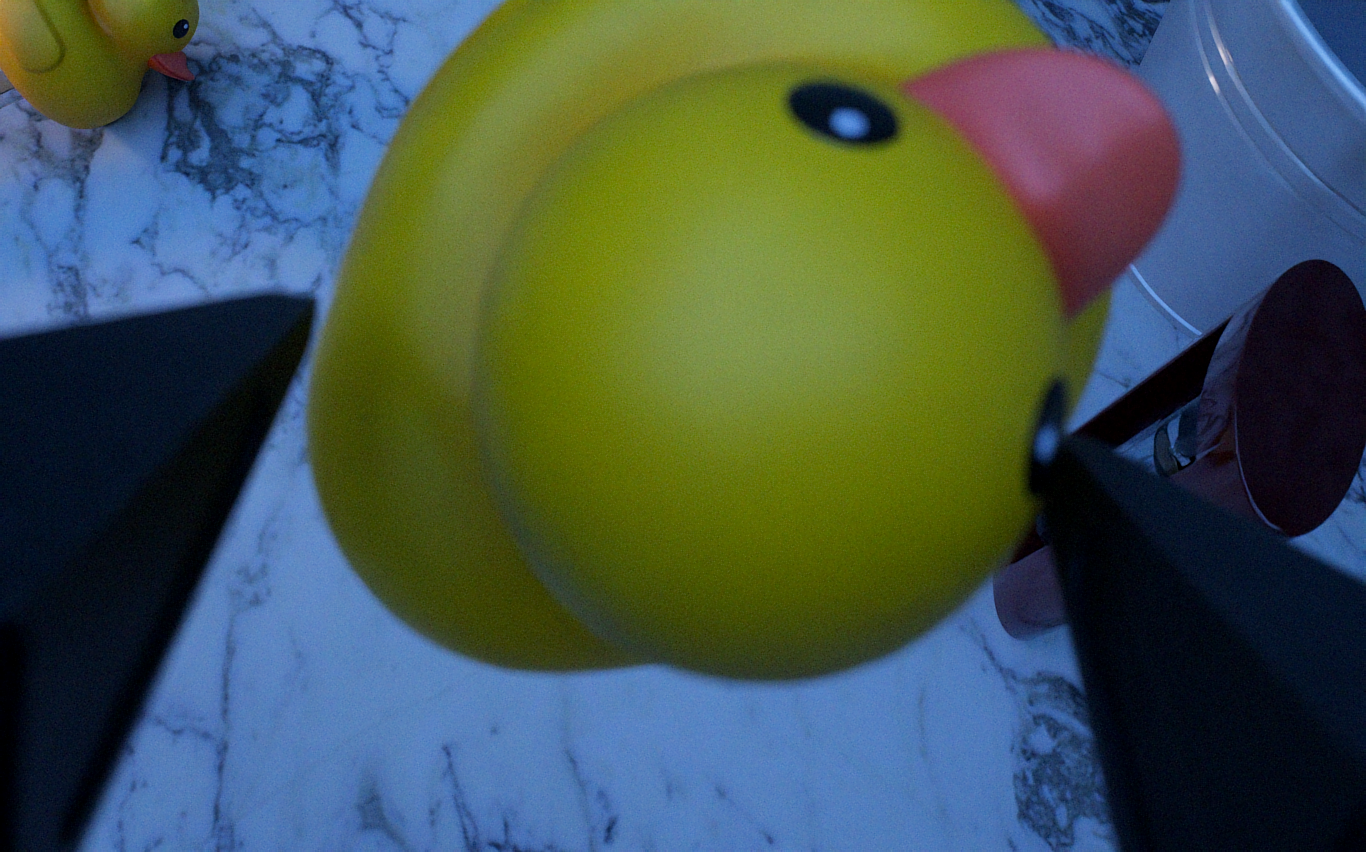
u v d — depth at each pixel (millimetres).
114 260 512
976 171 89
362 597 465
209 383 78
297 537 471
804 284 76
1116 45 696
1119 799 87
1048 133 92
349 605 463
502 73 112
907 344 77
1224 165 499
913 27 112
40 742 57
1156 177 94
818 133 83
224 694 439
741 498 74
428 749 444
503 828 436
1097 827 478
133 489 63
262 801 425
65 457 64
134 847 411
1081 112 93
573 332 78
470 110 111
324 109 569
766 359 75
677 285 77
